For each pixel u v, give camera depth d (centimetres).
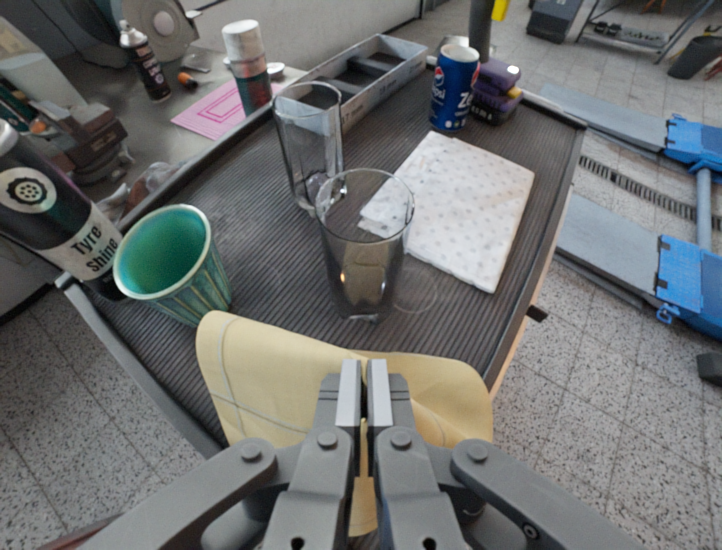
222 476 6.3
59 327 133.4
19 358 125.2
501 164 43.1
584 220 157.7
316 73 50.1
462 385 27.3
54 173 21.6
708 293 126.7
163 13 76.1
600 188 180.7
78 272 26.6
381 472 6.7
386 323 32.1
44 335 131.1
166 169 55.6
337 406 9.1
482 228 37.2
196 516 5.3
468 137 47.1
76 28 111.0
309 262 35.6
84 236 24.8
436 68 40.5
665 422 110.5
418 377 28.6
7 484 101.3
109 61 97.3
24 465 104.0
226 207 40.0
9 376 121.1
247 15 163.0
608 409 114.1
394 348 30.7
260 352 14.0
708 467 102.9
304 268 35.3
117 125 61.7
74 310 138.2
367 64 53.0
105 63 96.5
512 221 37.7
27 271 130.2
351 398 9.4
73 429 110.2
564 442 108.8
